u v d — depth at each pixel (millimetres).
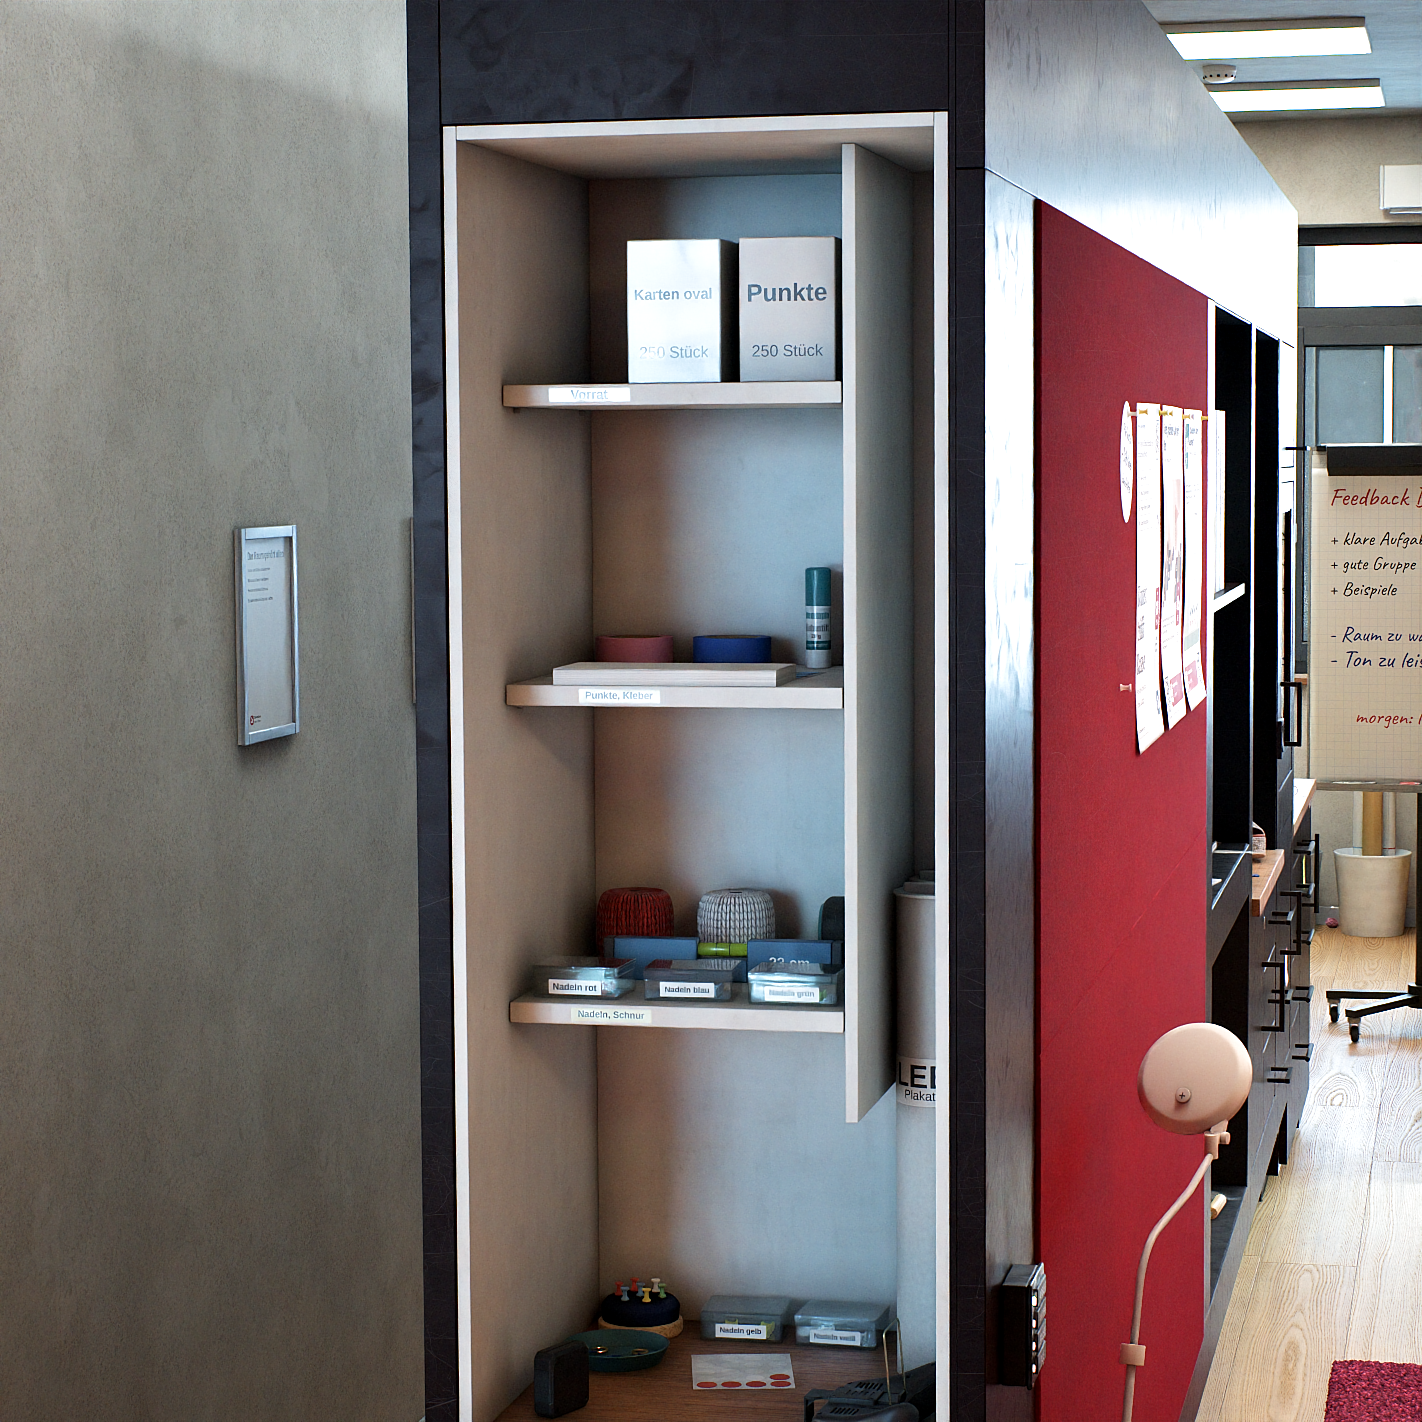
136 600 4592
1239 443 6089
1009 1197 2965
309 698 5279
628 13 2809
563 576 3205
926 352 3218
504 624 3011
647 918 3228
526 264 3069
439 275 2864
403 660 5742
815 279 2968
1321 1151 8417
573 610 3242
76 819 4402
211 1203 4890
